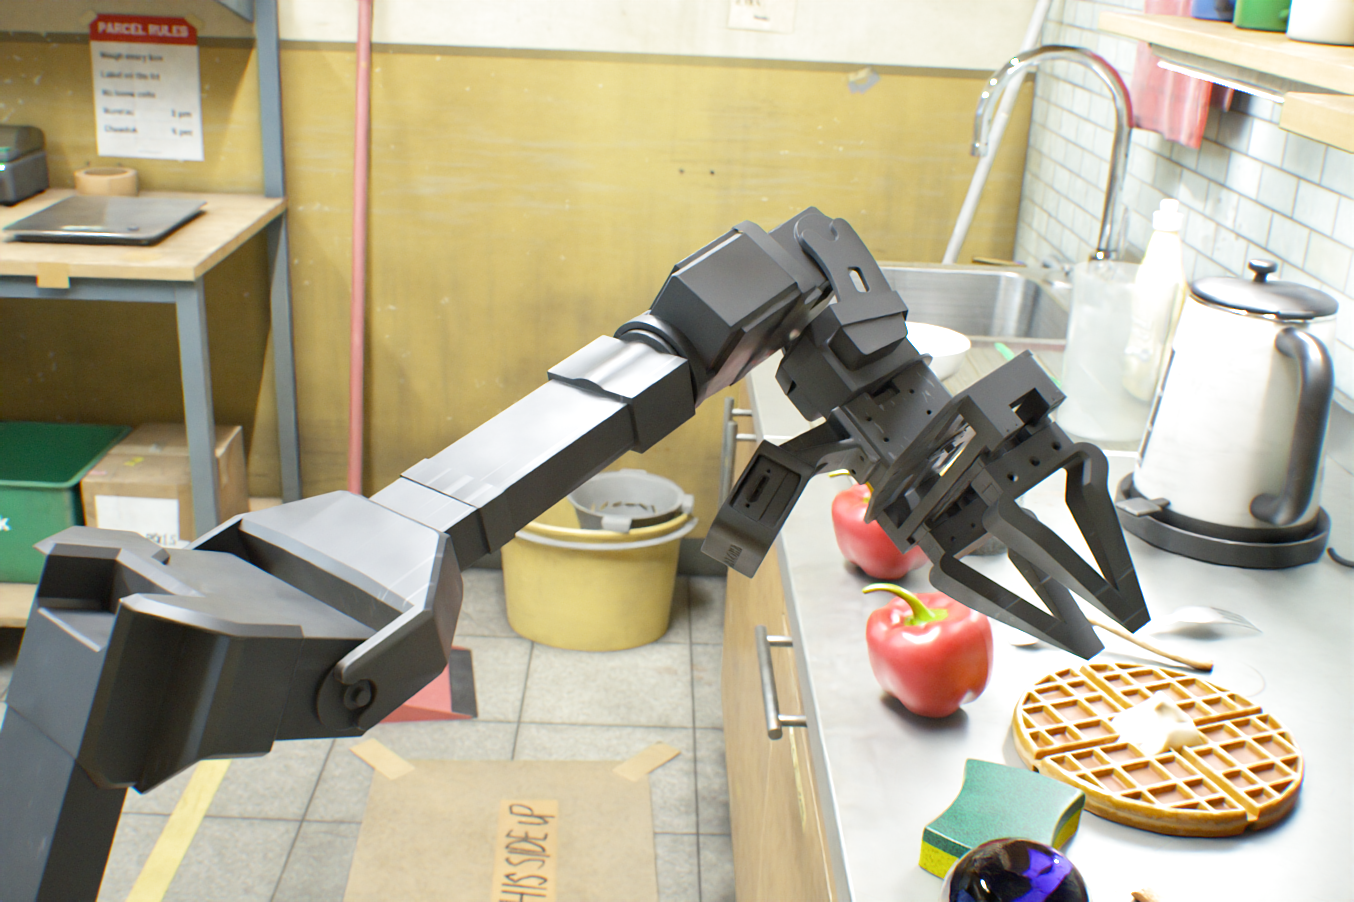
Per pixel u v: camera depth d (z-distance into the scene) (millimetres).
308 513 482
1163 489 1166
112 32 2536
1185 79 1692
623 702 2465
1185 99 1698
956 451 642
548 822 2121
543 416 529
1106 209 1861
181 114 2593
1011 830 743
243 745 392
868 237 2698
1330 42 1131
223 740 385
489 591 2844
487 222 2678
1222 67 1196
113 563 422
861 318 587
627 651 2638
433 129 2612
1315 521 1165
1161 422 1171
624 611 2603
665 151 2633
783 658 1384
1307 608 1069
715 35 2556
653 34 2554
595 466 525
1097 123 2222
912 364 599
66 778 384
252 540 483
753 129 2620
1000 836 738
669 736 2369
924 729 885
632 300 2738
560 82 2584
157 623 387
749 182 2656
